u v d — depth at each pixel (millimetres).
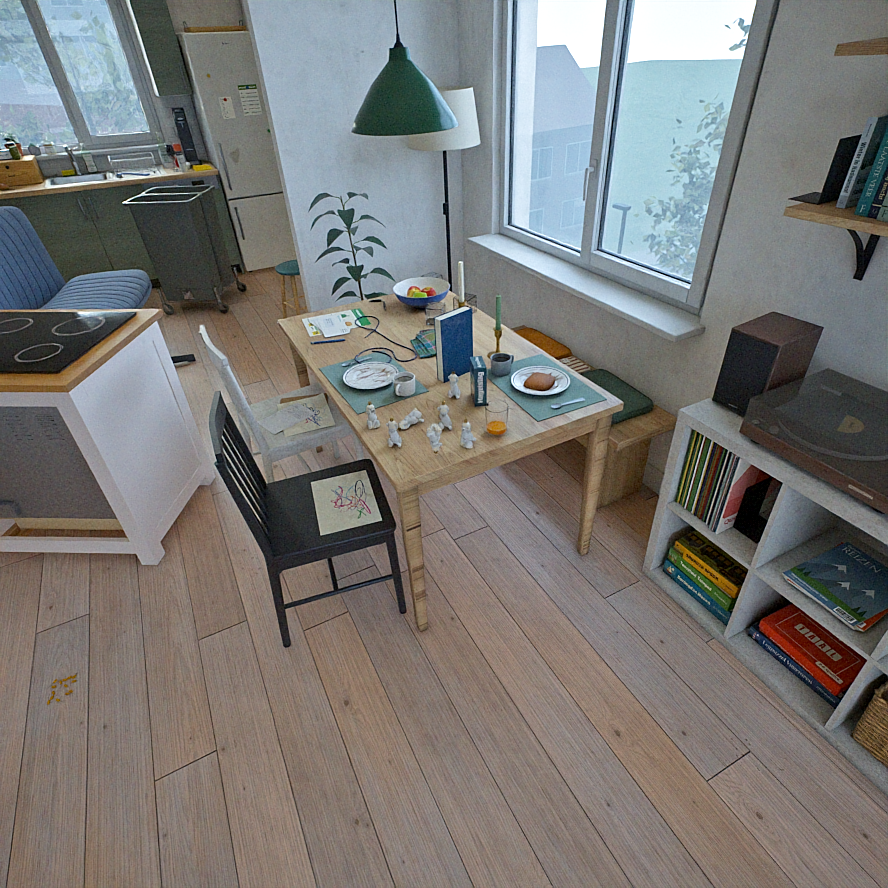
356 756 1740
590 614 2113
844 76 1514
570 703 1840
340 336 2453
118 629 2171
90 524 2456
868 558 1740
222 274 4824
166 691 1951
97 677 2011
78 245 4806
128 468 2246
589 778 1659
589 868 1488
